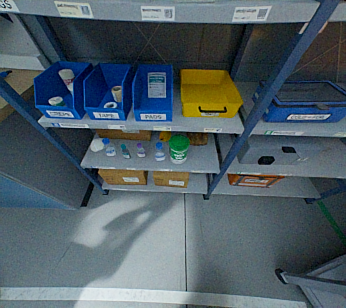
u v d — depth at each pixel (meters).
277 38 0.669
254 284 0.897
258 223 1.105
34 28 0.682
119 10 0.306
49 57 0.776
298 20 0.310
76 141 1.006
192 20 0.313
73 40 0.707
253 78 0.814
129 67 0.604
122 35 0.680
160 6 0.298
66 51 0.746
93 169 1.026
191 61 0.759
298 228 1.089
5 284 0.898
